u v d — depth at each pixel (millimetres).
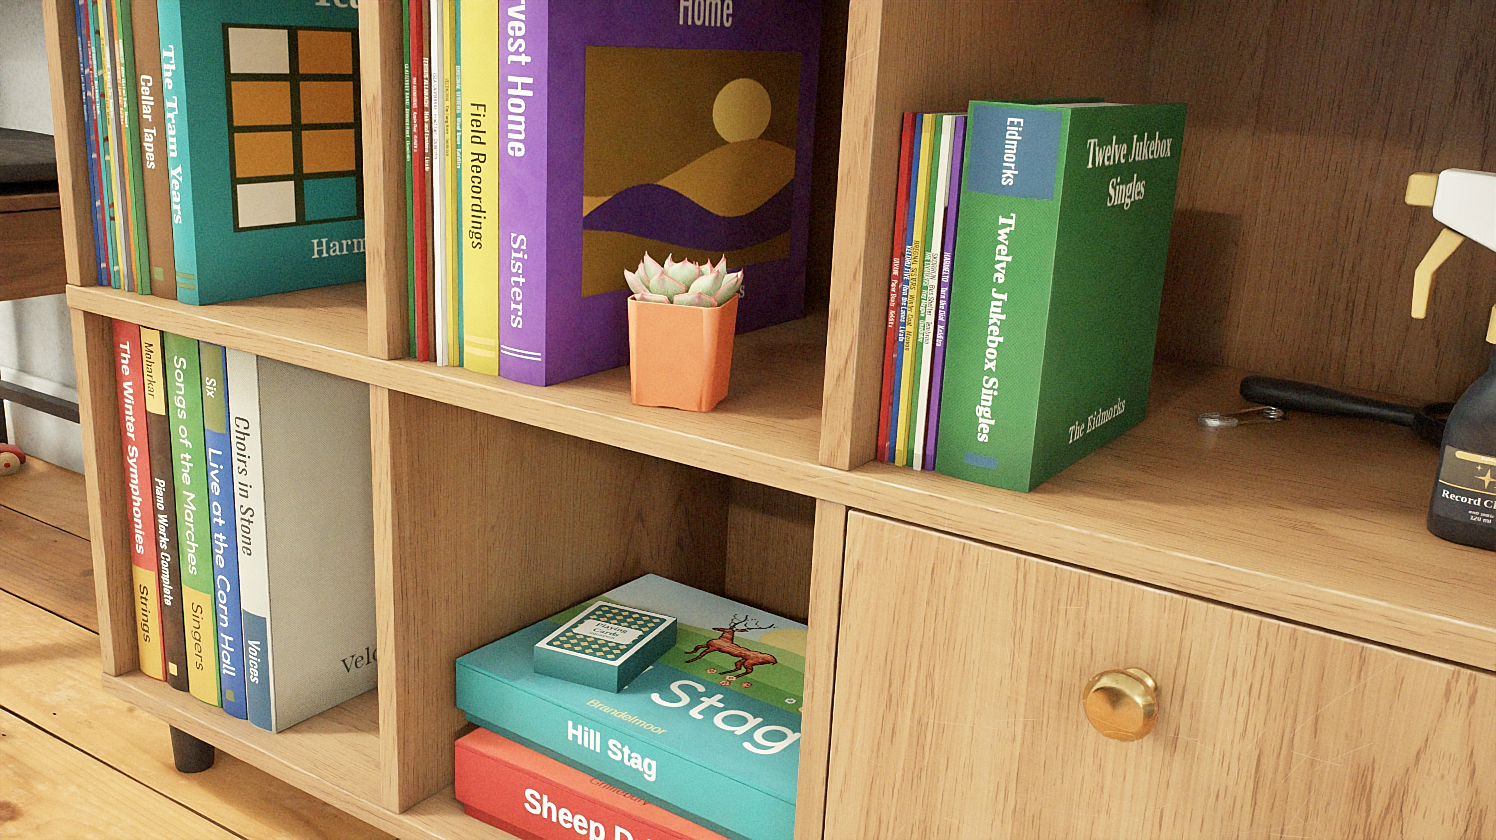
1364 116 912
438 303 869
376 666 1160
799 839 778
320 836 1111
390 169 858
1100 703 619
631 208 880
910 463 723
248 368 1000
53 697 1309
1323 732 598
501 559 1020
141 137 1014
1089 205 683
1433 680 568
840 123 1129
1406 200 639
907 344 706
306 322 984
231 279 1040
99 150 1044
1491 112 871
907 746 722
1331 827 605
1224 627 613
